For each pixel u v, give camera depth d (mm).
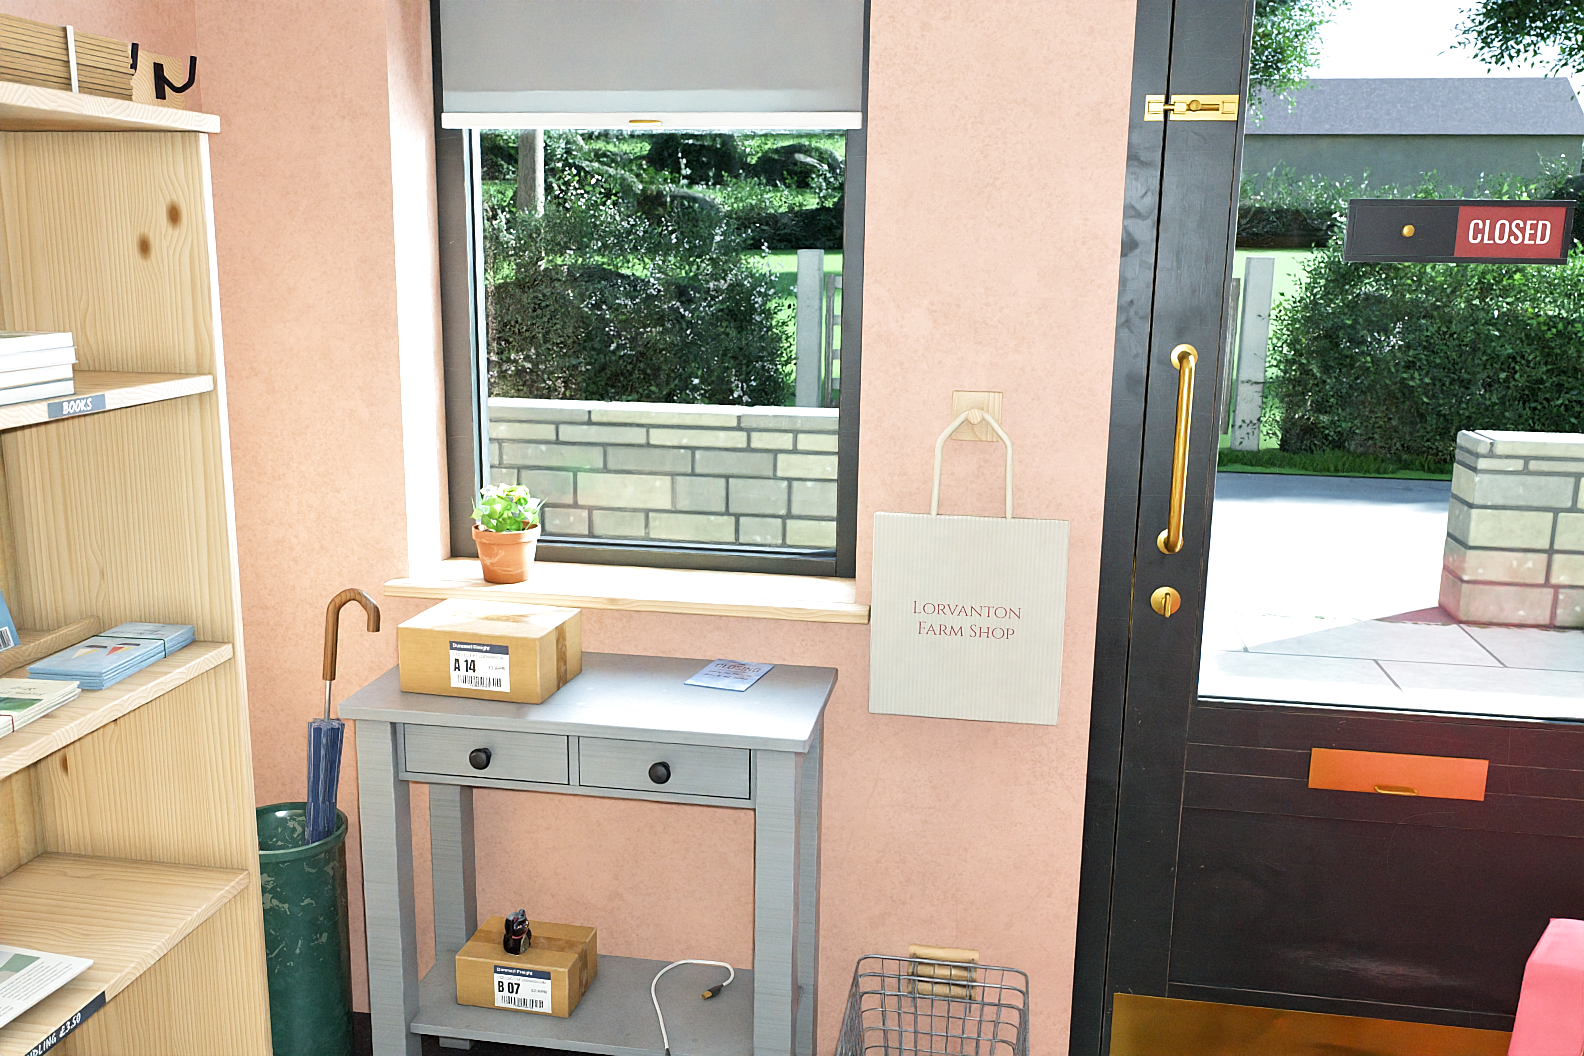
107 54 1626
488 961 2321
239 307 2428
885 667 2281
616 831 2515
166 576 1916
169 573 1914
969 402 2230
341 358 2416
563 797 2519
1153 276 2188
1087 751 2335
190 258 1812
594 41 2385
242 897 2004
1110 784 2371
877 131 2184
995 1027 2380
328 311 2402
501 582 2445
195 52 2338
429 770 2188
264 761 2609
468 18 2413
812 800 2349
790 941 2123
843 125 2336
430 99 2467
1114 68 2106
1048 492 2256
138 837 2013
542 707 2152
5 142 1823
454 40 2425
